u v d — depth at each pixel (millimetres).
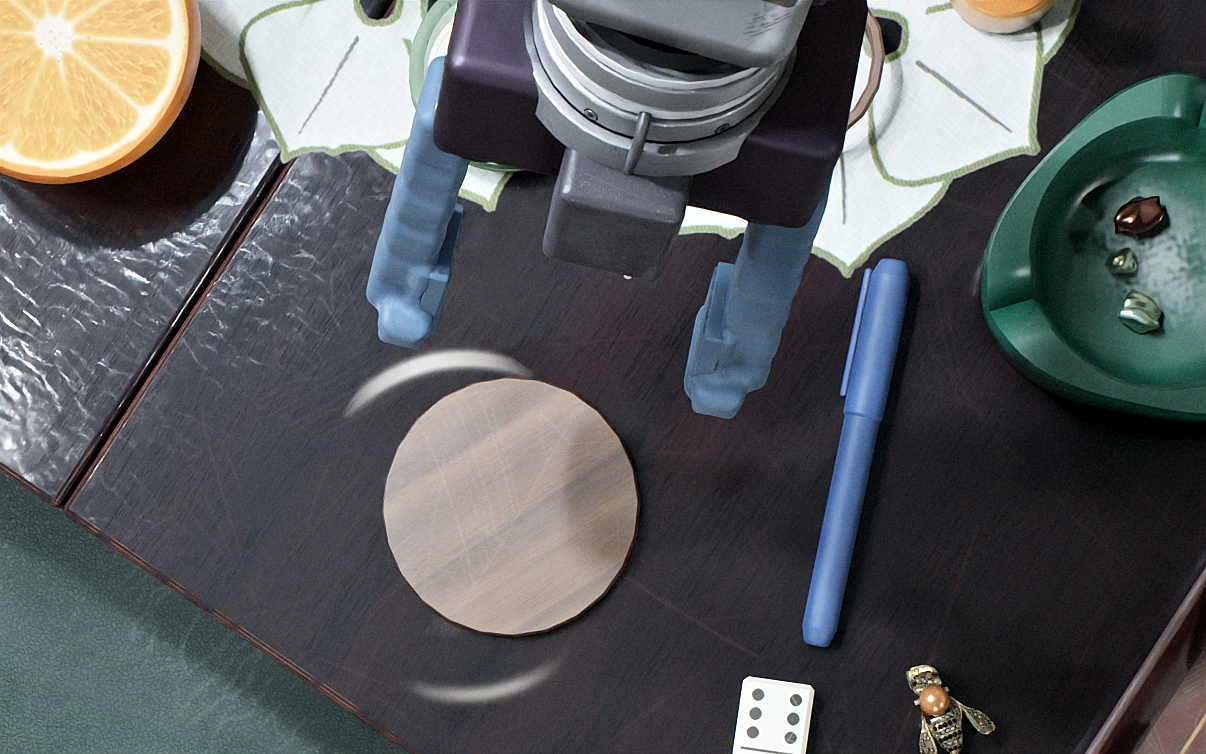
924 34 1033
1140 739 1008
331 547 1064
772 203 765
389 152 1064
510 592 1046
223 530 1071
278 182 1072
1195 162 1007
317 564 1065
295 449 1068
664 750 1041
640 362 1047
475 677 1053
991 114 1028
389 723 1058
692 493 1042
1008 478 1023
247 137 1075
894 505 1030
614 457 1041
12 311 1088
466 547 1050
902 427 1030
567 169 745
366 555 1062
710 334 870
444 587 1050
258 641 1068
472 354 1057
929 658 1026
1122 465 1017
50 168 1027
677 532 1042
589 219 750
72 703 1257
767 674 1035
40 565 1262
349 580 1062
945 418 1028
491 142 769
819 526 1034
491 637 1053
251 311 1072
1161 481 1014
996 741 1021
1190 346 1008
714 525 1040
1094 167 1010
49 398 1084
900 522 1029
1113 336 1013
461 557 1050
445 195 829
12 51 1020
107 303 1082
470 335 1058
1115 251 1009
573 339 1051
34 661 1261
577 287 1052
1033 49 1026
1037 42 1026
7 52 1020
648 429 1046
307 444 1067
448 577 1050
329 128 1069
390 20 1066
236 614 1069
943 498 1027
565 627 1048
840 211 1036
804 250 812
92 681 1256
